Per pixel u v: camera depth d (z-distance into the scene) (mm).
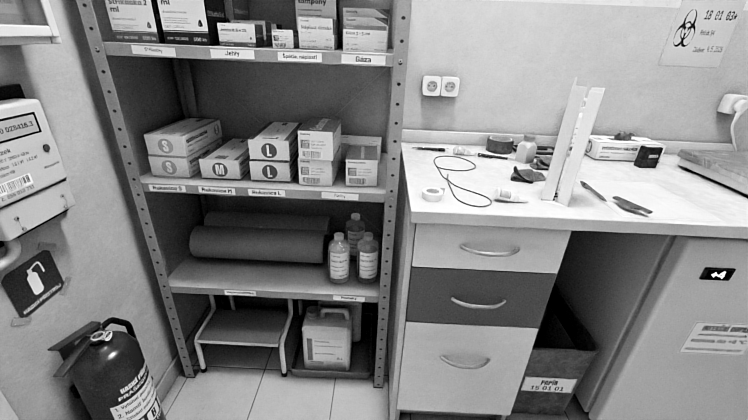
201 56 878
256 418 1274
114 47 875
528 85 1288
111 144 1018
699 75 1255
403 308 1022
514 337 1053
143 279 1189
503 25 1205
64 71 856
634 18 1183
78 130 904
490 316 1020
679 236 932
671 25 1189
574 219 843
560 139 853
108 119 1002
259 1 1197
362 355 1537
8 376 757
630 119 1330
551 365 1193
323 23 885
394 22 1180
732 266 927
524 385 1246
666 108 1308
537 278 955
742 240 903
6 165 672
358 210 1540
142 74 1136
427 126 1367
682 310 997
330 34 896
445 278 965
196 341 1363
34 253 802
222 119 1381
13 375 767
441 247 921
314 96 1331
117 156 1044
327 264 1353
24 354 790
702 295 972
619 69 1255
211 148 1190
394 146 961
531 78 1278
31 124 715
